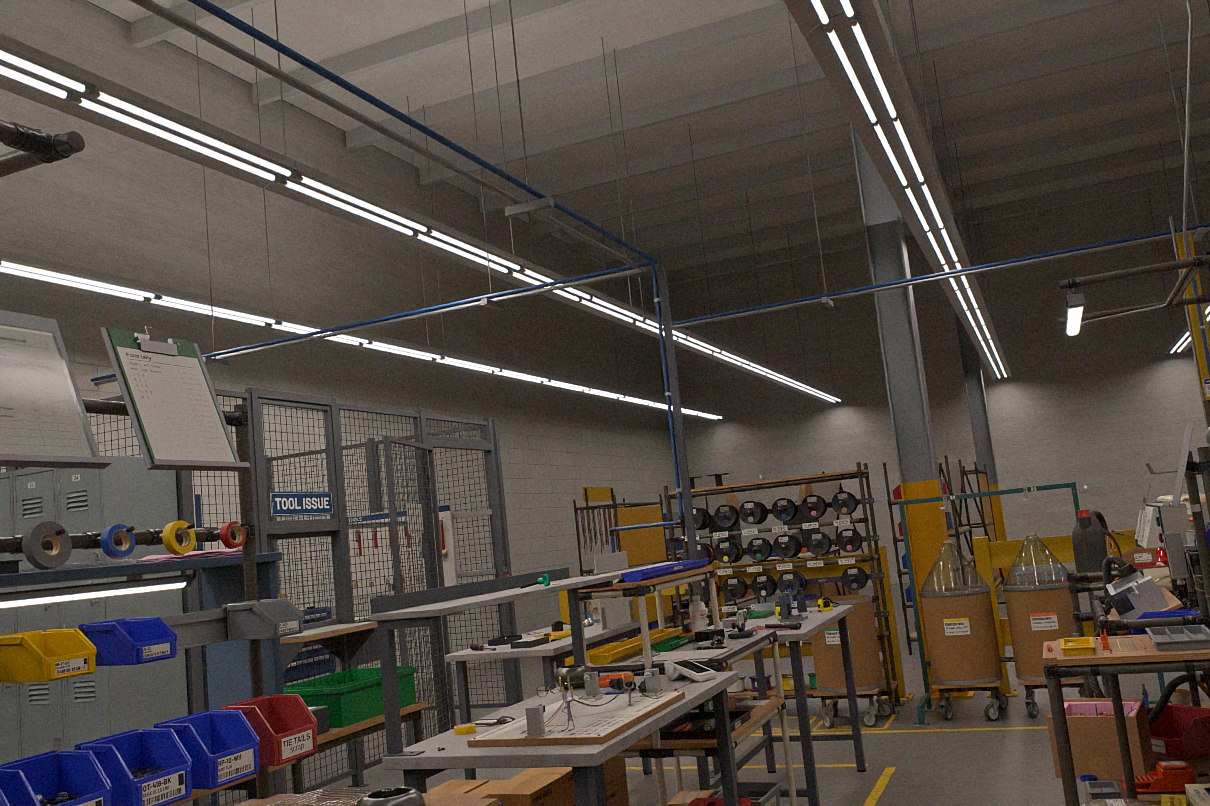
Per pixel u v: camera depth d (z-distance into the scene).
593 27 9.777
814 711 7.240
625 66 10.243
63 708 4.978
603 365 17.650
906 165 6.203
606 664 3.856
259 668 2.328
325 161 11.240
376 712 3.382
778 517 7.436
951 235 7.891
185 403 2.194
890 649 7.186
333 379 10.816
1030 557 7.096
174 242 9.049
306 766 7.191
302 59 3.225
